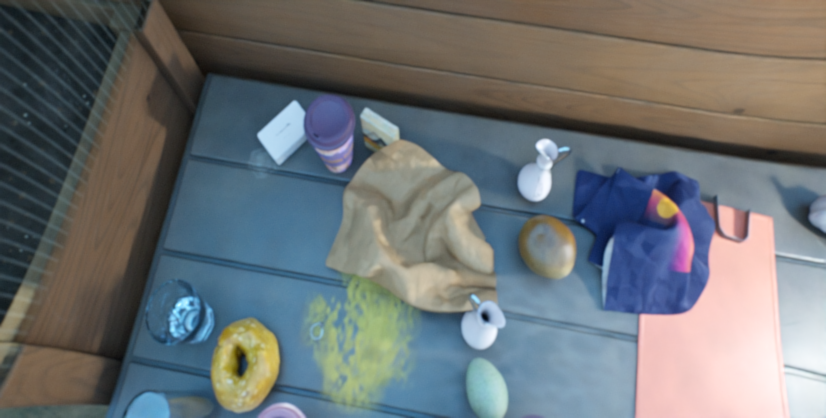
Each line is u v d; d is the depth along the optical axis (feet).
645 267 2.529
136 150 2.730
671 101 3.042
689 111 3.094
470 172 2.861
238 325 2.507
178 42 2.904
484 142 2.919
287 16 2.980
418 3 2.701
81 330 2.470
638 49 2.716
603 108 3.218
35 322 2.201
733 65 2.702
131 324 2.870
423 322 2.602
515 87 3.184
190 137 2.968
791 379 2.510
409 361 2.543
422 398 2.488
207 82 3.082
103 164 2.480
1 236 2.396
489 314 2.300
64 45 2.725
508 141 2.920
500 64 3.016
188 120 3.237
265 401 2.491
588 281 2.662
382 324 2.599
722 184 2.825
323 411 2.474
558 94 3.172
